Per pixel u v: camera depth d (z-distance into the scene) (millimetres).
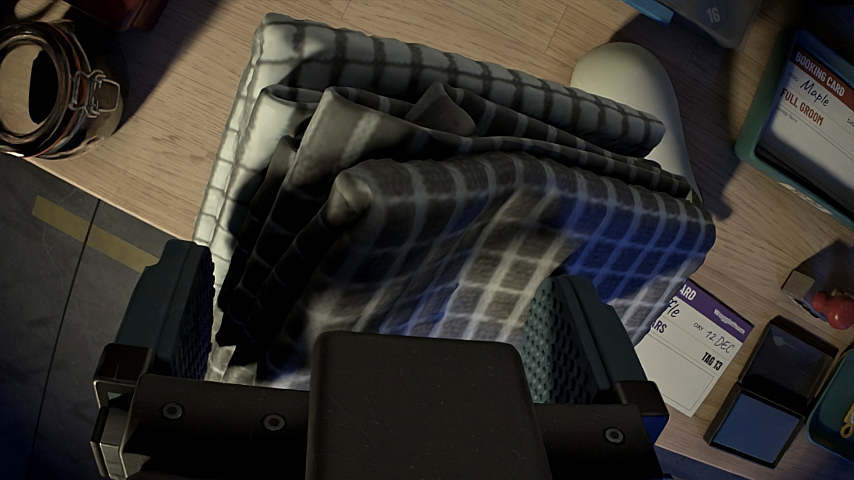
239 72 495
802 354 560
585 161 186
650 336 548
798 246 544
